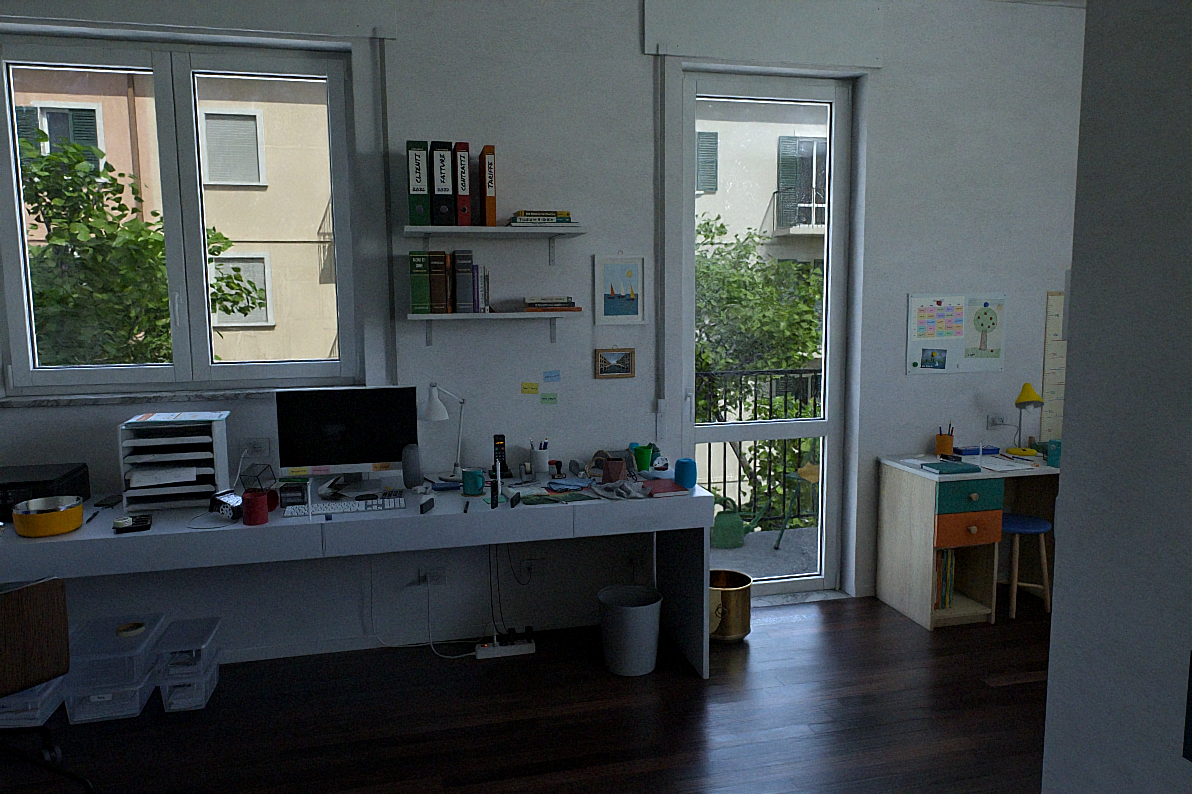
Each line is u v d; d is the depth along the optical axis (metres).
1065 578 1.437
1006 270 4.099
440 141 3.119
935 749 2.729
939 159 3.945
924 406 4.078
